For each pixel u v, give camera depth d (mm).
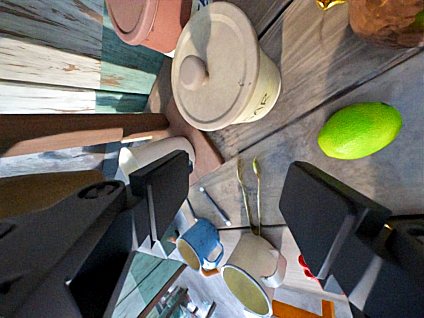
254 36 83
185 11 135
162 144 238
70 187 149
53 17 166
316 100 151
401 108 118
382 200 141
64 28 179
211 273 382
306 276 203
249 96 97
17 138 147
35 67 198
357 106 113
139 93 343
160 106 339
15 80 207
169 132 317
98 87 274
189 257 330
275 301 295
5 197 115
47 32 174
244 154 228
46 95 239
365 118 105
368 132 104
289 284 246
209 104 120
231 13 87
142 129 262
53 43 186
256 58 86
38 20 162
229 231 310
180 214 435
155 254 463
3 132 140
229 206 287
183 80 104
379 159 135
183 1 129
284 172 196
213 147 255
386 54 115
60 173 153
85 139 203
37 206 128
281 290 1256
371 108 105
